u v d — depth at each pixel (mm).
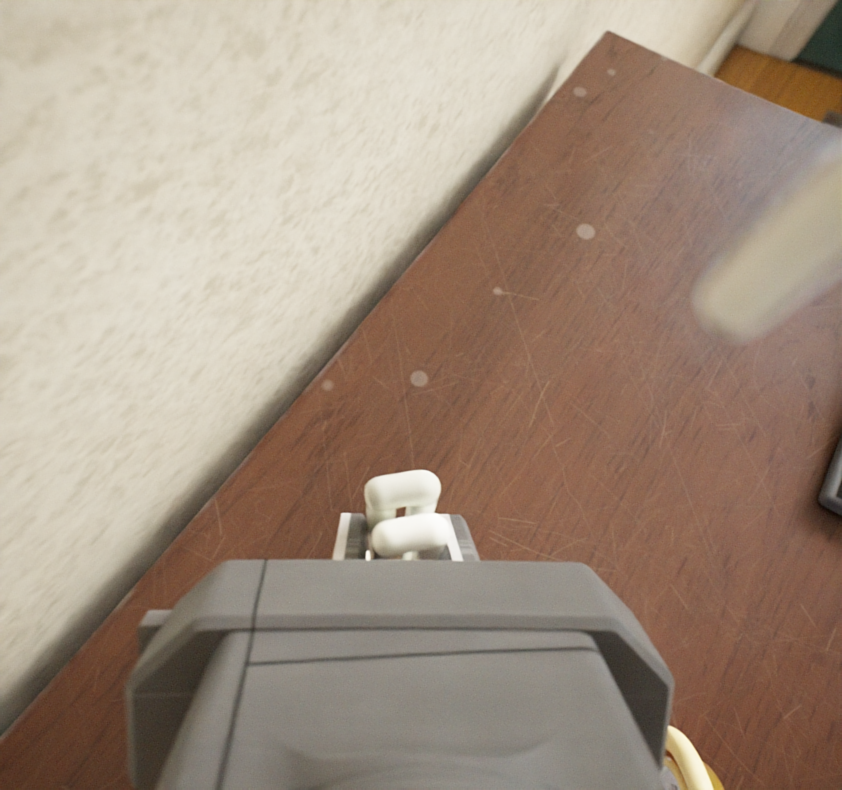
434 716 113
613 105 490
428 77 346
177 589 323
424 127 374
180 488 354
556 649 131
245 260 286
